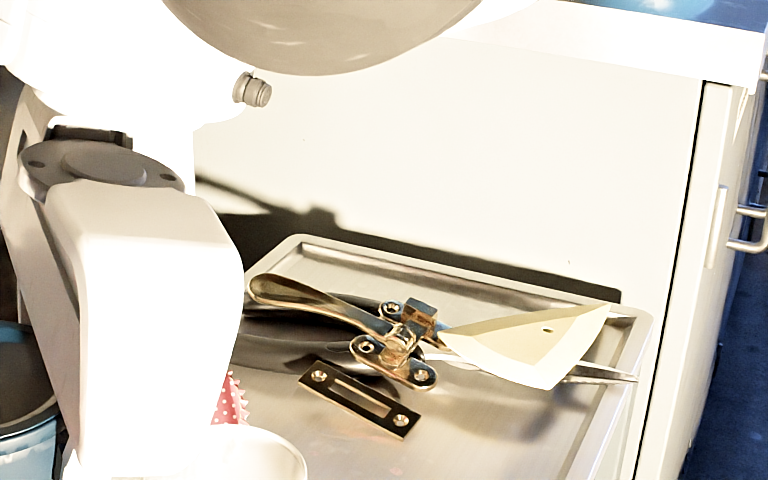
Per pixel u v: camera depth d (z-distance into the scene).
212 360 0.314
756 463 1.669
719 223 0.686
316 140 0.784
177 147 0.668
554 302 0.707
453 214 0.763
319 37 0.214
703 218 0.687
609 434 0.577
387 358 0.603
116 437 0.307
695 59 0.640
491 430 0.584
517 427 0.587
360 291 0.723
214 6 0.216
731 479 1.632
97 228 0.308
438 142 0.744
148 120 0.340
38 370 0.403
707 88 0.650
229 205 0.843
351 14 0.208
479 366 0.597
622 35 0.653
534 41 0.679
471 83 0.715
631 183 0.696
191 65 0.325
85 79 0.317
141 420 0.309
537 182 0.725
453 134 0.736
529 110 0.705
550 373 0.599
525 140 0.716
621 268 0.725
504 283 0.722
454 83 0.720
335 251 0.764
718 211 0.682
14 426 0.366
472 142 0.733
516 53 0.692
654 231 0.704
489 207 0.748
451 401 0.609
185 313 0.306
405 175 0.766
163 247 0.311
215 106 0.340
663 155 0.679
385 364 0.601
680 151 0.673
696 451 1.700
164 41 0.316
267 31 0.216
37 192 0.349
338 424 0.586
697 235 0.694
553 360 0.612
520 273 0.760
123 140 0.408
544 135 0.708
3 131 0.512
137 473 0.318
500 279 0.728
